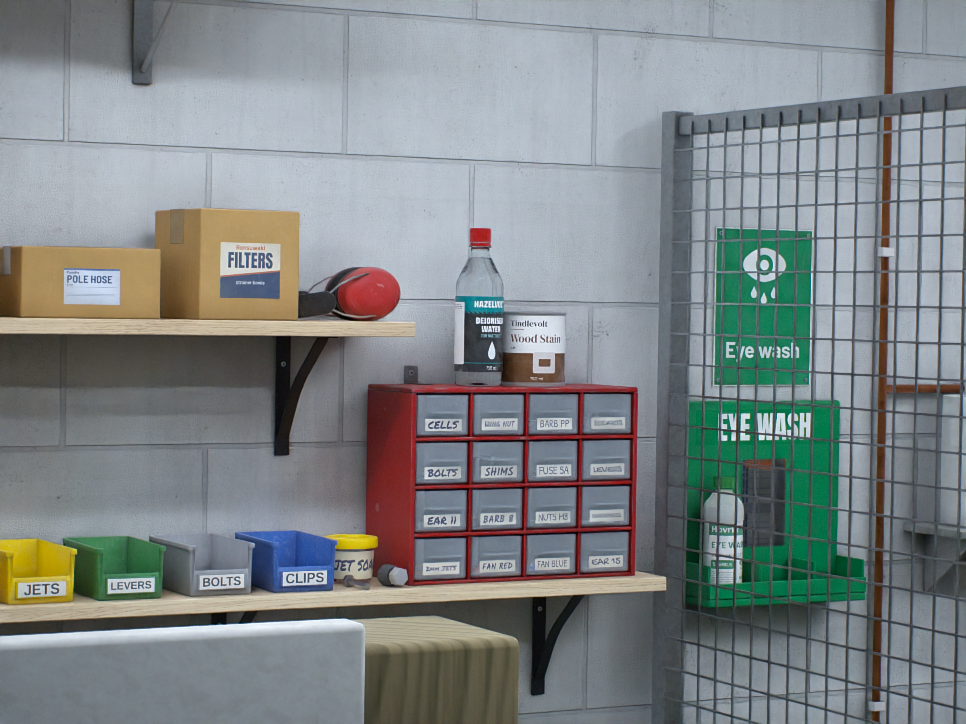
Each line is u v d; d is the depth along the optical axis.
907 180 4.303
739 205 4.138
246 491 3.731
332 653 0.863
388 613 3.851
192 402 3.686
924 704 4.355
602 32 4.002
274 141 3.736
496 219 3.920
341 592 3.590
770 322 4.171
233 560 3.599
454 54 3.876
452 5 3.872
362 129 3.804
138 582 3.457
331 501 3.799
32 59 3.553
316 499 3.787
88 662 0.820
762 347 4.164
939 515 4.358
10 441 3.555
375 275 3.635
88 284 3.395
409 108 3.841
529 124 3.943
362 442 3.821
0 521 3.551
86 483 3.611
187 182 3.671
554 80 3.963
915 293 4.319
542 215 3.960
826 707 3.609
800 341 4.201
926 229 4.326
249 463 3.732
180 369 3.675
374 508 3.784
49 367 3.579
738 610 4.162
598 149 4.005
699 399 4.112
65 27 3.575
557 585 3.761
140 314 3.429
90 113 3.597
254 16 3.714
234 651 0.845
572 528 3.807
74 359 3.597
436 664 0.896
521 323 3.793
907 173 4.303
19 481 3.563
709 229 4.111
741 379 4.146
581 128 3.989
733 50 4.123
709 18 4.099
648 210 4.054
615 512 3.842
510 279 3.935
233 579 3.525
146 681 0.830
